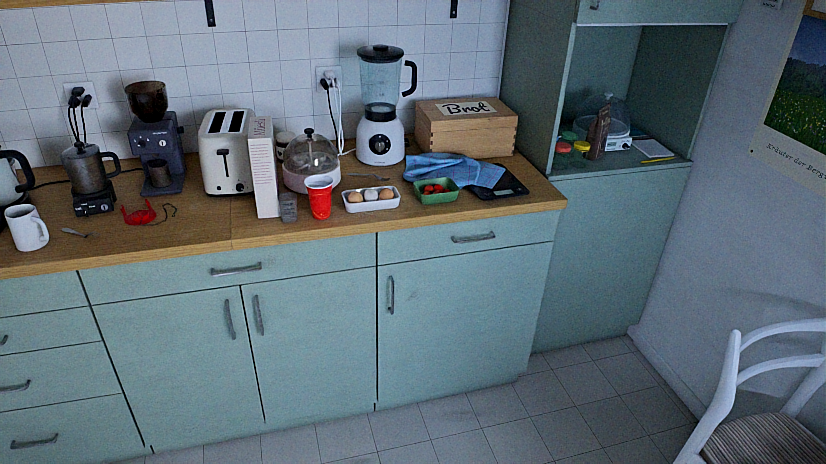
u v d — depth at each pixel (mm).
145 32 1641
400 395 1997
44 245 1383
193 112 1810
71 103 1636
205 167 1563
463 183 1703
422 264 1695
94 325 1488
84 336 1497
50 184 1663
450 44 1931
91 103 1695
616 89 2219
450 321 1862
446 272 1739
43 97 1653
